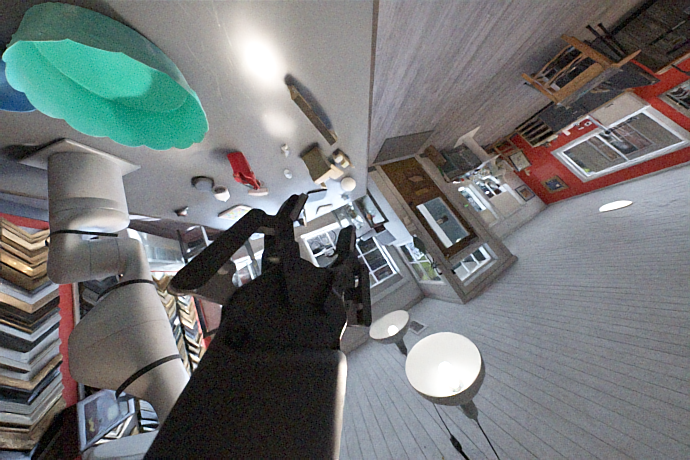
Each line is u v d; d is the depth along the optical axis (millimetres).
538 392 969
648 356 902
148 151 432
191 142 362
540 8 1448
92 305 1145
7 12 214
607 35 1964
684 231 1620
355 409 1423
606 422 757
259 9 302
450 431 987
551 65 2097
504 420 922
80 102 279
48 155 347
